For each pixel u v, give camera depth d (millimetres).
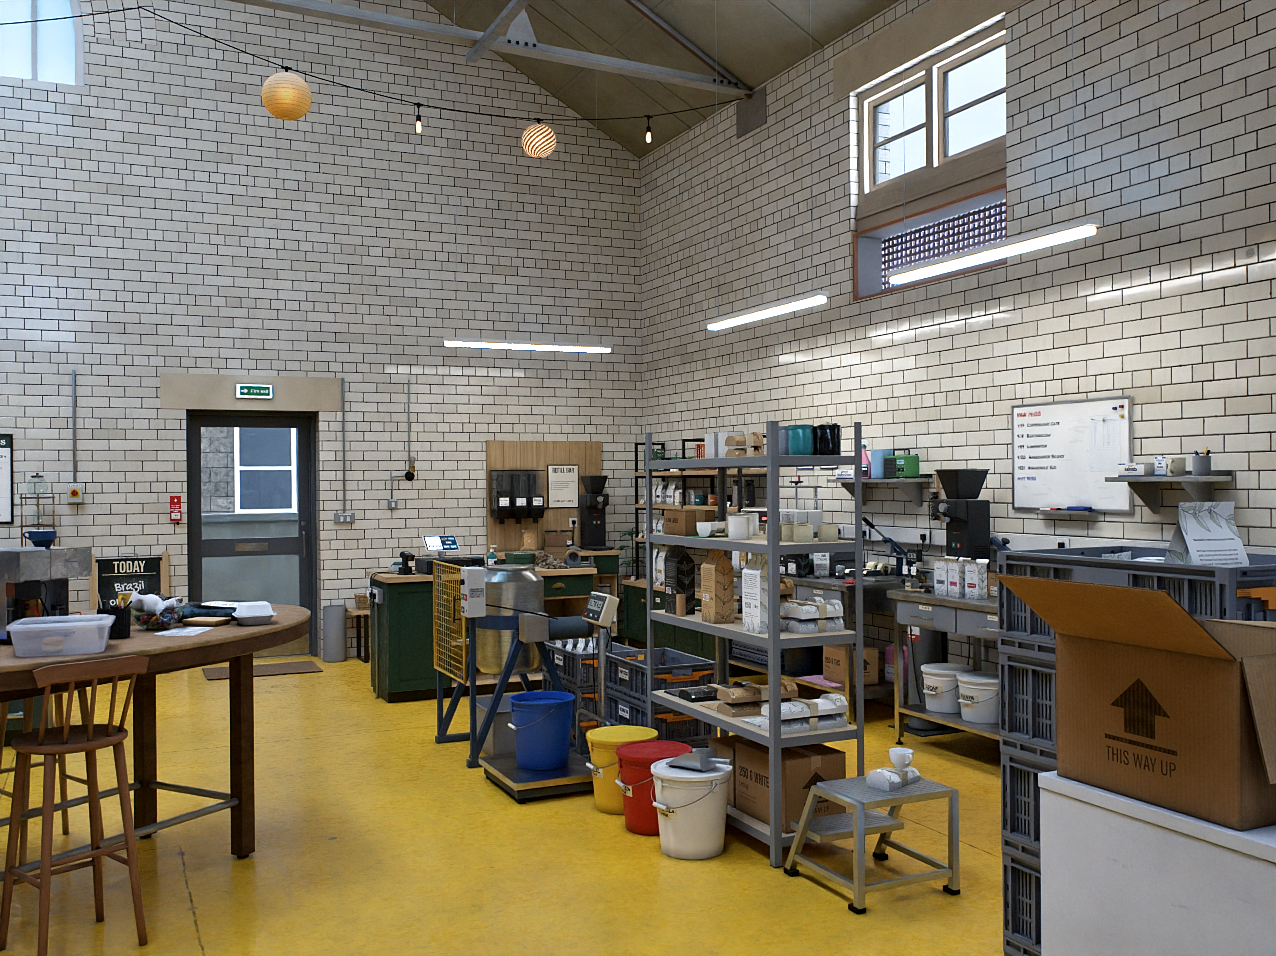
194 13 9815
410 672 8196
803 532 4784
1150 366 5941
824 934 3971
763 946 3874
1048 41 6561
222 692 8670
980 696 6301
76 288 9431
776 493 4654
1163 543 5818
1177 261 5786
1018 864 2637
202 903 4315
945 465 7396
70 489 9339
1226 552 2265
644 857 4797
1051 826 1835
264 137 10052
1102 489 6216
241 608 4590
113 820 5391
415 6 10613
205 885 4509
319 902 4315
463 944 3912
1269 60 5322
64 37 9580
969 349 7182
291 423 10437
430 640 8257
